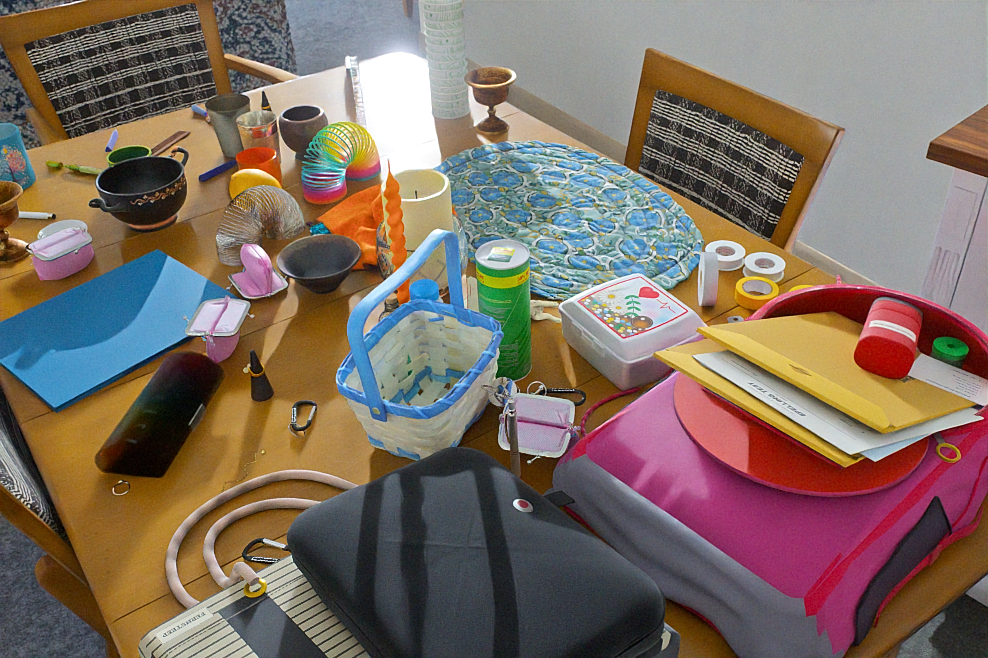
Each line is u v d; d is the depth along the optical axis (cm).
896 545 92.6
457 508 91.5
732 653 90.1
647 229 152.7
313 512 92.2
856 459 87.7
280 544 101.7
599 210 158.1
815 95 250.2
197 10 239.2
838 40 238.2
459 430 110.2
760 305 133.8
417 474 97.1
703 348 104.0
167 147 184.2
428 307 118.5
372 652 79.6
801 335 111.4
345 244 143.9
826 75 245.0
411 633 77.6
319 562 86.3
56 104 223.6
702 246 147.7
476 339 116.9
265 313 138.1
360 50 435.7
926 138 226.6
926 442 97.5
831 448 87.8
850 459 87.6
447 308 117.1
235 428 118.1
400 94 202.2
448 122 189.7
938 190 228.7
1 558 199.5
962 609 181.0
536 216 157.4
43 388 124.5
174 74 238.7
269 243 154.1
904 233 241.4
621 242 149.8
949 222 145.5
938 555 96.8
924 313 119.9
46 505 111.2
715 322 132.4
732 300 136.5
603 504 98.9
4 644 182.4
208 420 119.5
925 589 95.3
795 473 93.6
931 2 213.7
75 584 114.9
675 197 161.6
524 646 76.1
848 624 87.7
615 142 330.7
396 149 180.6
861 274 258.0
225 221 160.4
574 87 341.6
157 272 146.4
